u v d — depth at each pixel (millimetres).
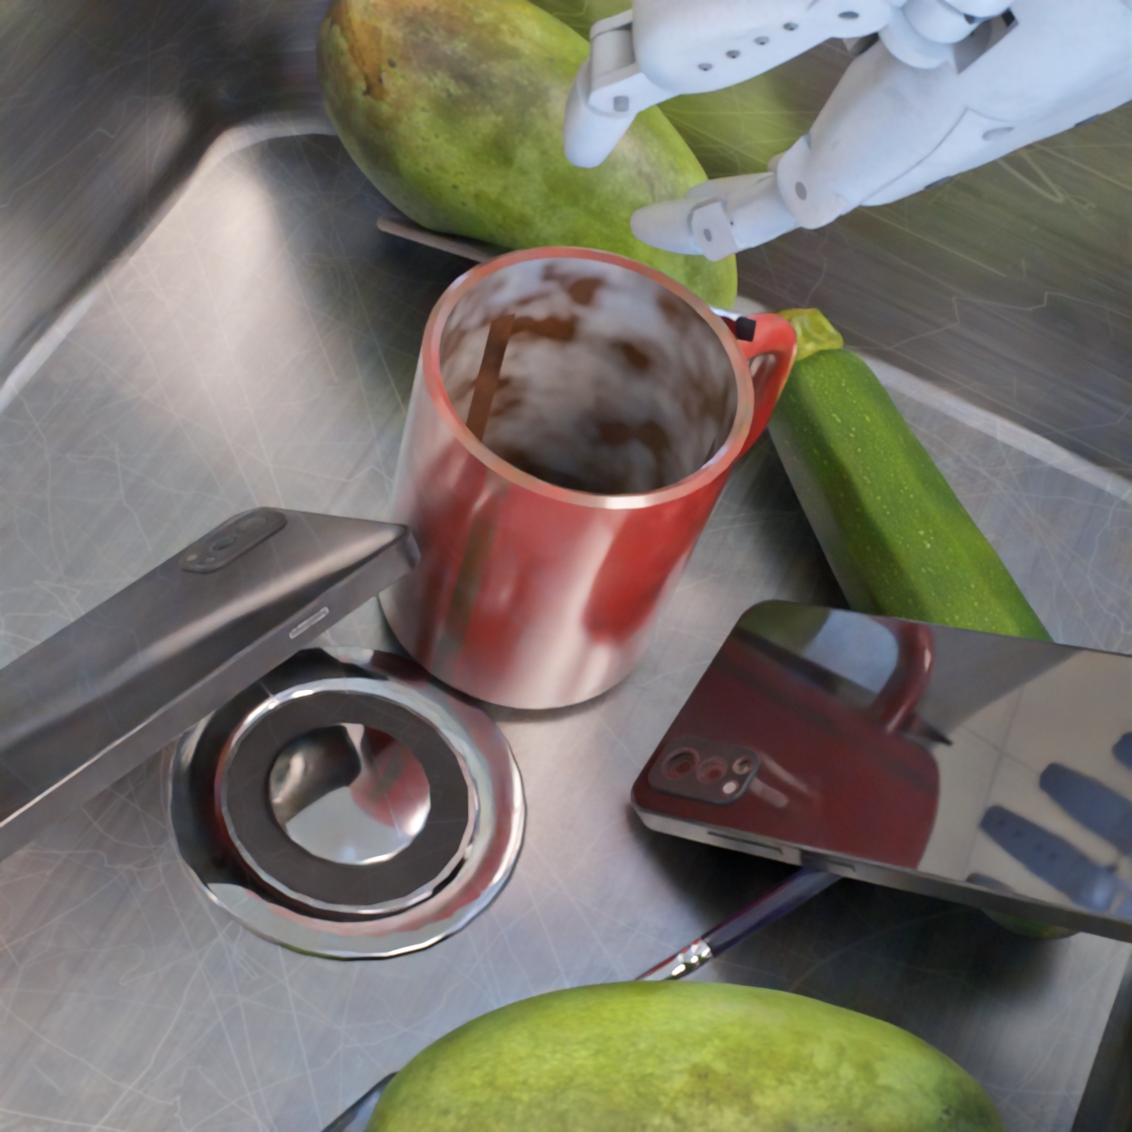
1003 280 700
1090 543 714
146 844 594
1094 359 705
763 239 521
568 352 635
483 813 617
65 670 592
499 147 669
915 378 734
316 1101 564
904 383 735
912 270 710
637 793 622
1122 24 416
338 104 686
